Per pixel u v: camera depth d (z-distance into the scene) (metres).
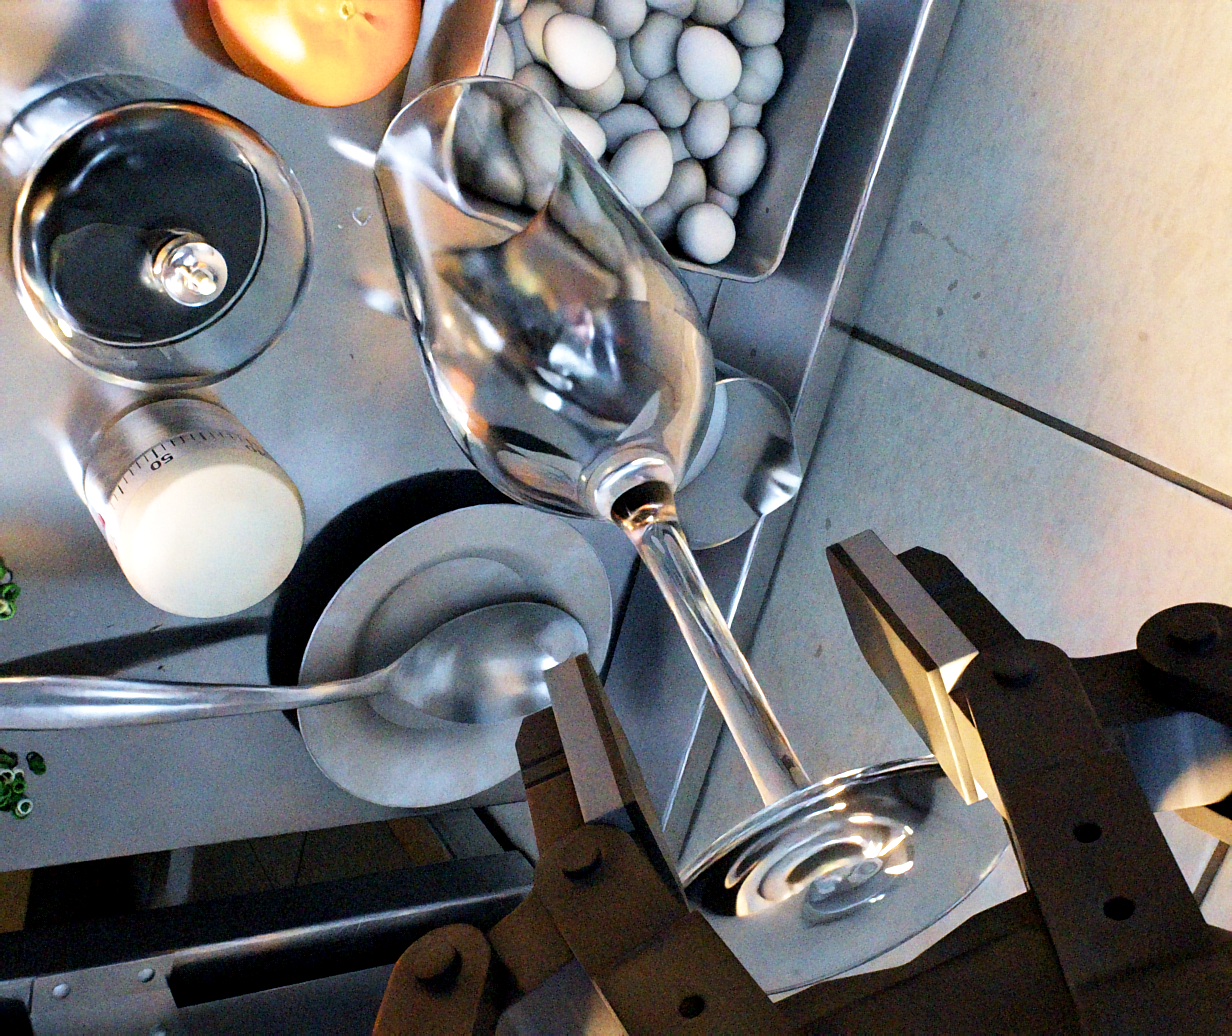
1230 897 0.403
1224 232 0.408
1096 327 0.445
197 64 0.413
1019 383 0.470
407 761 0.567
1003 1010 0.111
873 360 0.527
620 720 0.621
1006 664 0.144
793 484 0.509
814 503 0.553
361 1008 0.612
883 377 0.523
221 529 0.418
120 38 0.398
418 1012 0.134
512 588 0.571
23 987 0.550
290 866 1.017
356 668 0.542
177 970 0.592
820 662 0.549
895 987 0.117
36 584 0.457
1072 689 0.139
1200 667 0.135
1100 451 0.443
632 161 0.452
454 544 0.529
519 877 0.705
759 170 0.508
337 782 0.545
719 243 0.484
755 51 0.492
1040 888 0.113
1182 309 0.419
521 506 0.535
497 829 0.763
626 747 0.180
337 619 0.512
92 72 0.398
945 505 0.496
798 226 0.526
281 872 1.032
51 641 0.470
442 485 0.533
